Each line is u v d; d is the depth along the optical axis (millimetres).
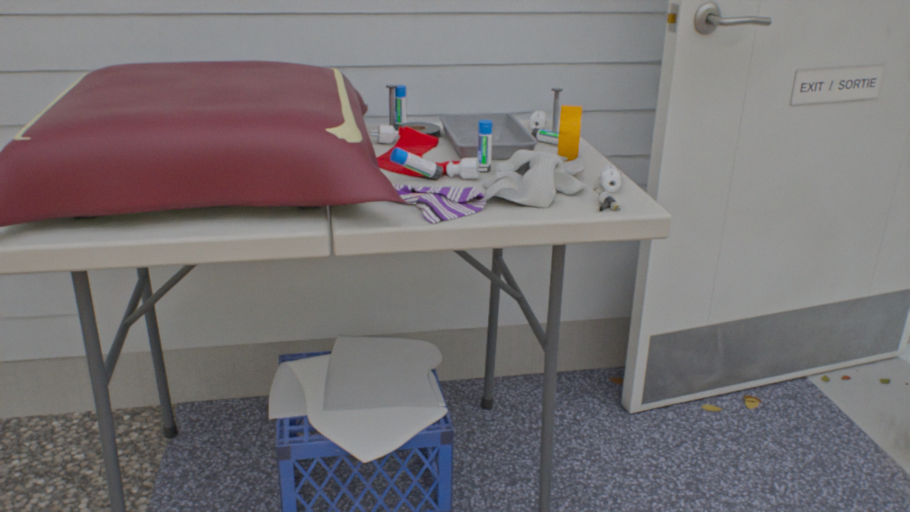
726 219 1940
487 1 1832
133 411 2068
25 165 1156
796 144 1926
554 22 1882
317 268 2021
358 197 1215
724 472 1891
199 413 2060
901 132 2029
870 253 2160
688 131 1803
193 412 2064
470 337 2181
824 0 1794
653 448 1967
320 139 1228
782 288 2096
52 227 1226
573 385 2213
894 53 1922
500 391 2179
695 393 2134
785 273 2079
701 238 1936
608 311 2223
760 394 2192
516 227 1287
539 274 2138
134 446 1939
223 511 1739
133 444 1946
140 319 1991
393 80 1868
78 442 1948
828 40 1840
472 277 2106
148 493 1790
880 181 2070
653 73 1975
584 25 1897
